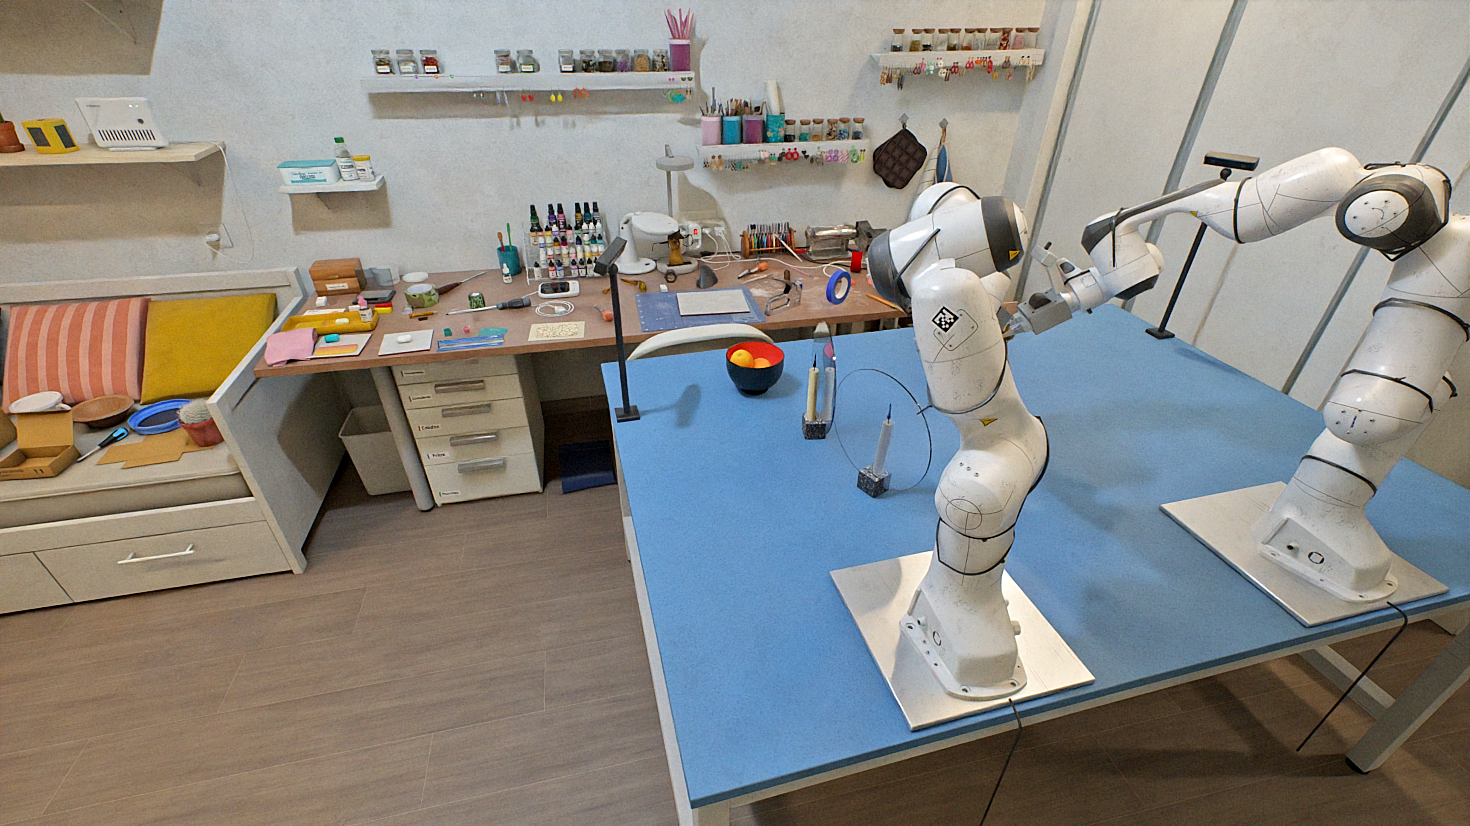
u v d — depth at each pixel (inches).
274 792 65.77
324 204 96.63
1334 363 69.68
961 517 34.41
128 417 89.98
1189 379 74.32
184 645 80.23
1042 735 71.23
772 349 72.03
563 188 103.01
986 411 34.77
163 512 80.73
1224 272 81.63
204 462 82.15
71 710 73.18
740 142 103.01
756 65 99.89
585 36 92.87
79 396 90.70
